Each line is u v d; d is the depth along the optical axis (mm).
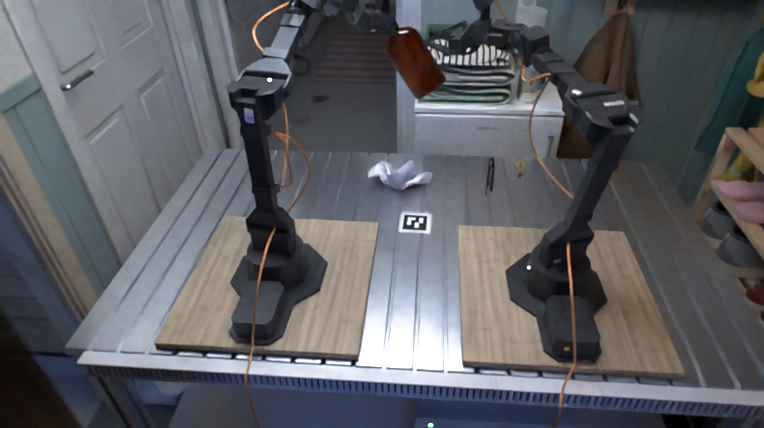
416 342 1051
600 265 1181
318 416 1488
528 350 994
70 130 1410
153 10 1966
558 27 2073
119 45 1762
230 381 1011
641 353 985
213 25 2169
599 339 950
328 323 1055
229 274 1174
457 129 1754
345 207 1403
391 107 3619
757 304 1390
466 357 983
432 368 986
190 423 1476
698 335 1040
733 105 1867
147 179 1991
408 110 2334
